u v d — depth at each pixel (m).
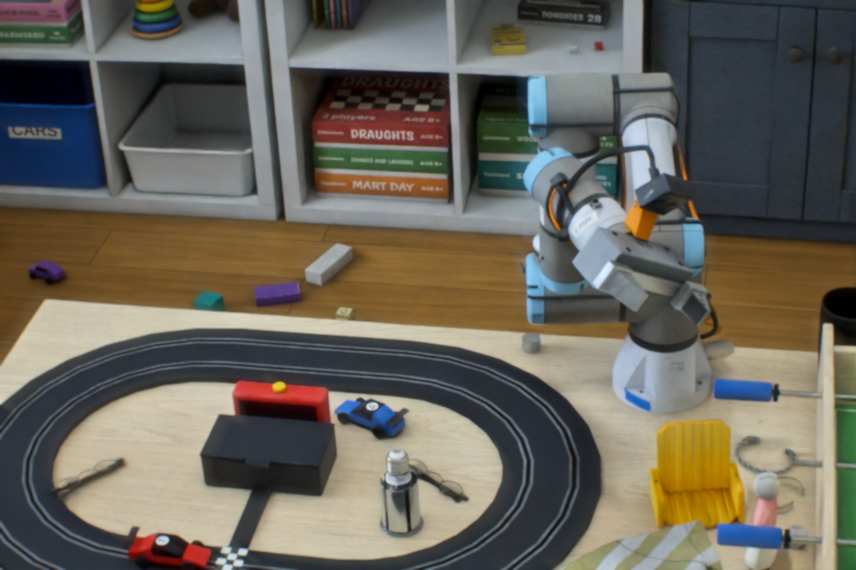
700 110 3.410
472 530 1.949
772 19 3.264
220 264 3.556
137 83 3.827
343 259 3.515
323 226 3.673
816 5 3.230
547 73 3.392
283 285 3.433
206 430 2.146
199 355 2.277
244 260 3.566
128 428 2.156
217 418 2.083
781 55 3.302
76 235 3.688
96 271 3.554
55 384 2.231
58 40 3.584
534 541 1.928
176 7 3.627
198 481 2.058
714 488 1.993
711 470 1.987
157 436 2.139
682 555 1.895
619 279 1.656
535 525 1.952
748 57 3.326
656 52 3.351
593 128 1.978
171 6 3.615
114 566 1.916
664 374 2.117
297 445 2.031
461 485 2.033
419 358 2.250
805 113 3.360
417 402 2.180
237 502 2.021
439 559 1.908
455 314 3.357
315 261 3.493
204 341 2.305
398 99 3.680
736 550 1.908
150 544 1.905
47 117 3.687
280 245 3.612
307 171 3.703
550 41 3.508
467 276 3.475
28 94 3.994
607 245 1.684
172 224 3.710
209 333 2.322
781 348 3.208
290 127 3.568
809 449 2.059
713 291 3.389
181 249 3.616
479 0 3.651
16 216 3.775
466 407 2.153
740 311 3.323
